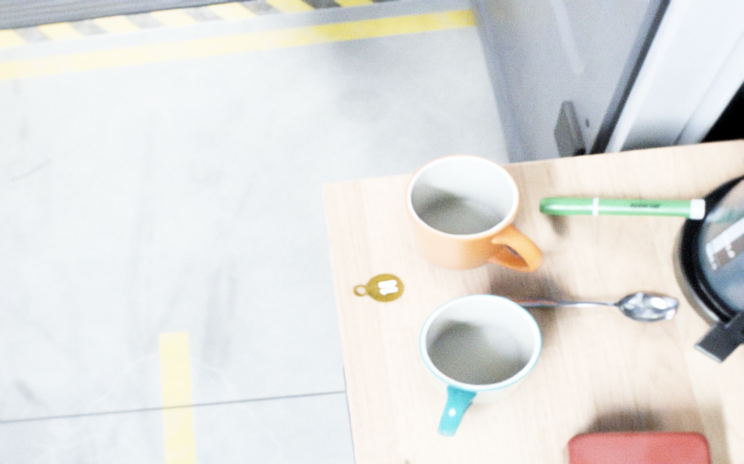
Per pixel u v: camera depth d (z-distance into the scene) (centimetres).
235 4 192.2
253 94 183.2
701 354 69.3
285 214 172.3
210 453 155.6
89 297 168.6
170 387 160.7
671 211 70.5
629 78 83.4
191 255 170.4
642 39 77.4
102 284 169.5
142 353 163.6
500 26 154.7
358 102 180.7
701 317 70.0
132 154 179.9
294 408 157.6
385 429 68.9
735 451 66.3
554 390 69.1
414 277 73.5
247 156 177.8
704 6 67.0
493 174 67.7
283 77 184.3
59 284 170.1
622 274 72.3
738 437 66.7
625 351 69.9
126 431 158.2
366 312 72.7
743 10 68.1
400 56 184.2
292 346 162.1
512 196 66.3
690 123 88.5
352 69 183.8
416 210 71.8
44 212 176.3
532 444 67.7
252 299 166.1
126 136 181.7
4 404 161.7
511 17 142.2
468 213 74.6
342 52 185.6
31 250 173.3
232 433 156.7
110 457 156.6
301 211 172.3
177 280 168.7
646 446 60.6
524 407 68.8
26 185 179.0
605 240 73.5
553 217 74.7
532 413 68.6
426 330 62.1
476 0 170.8
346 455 153.8
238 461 154.8
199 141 179.9
